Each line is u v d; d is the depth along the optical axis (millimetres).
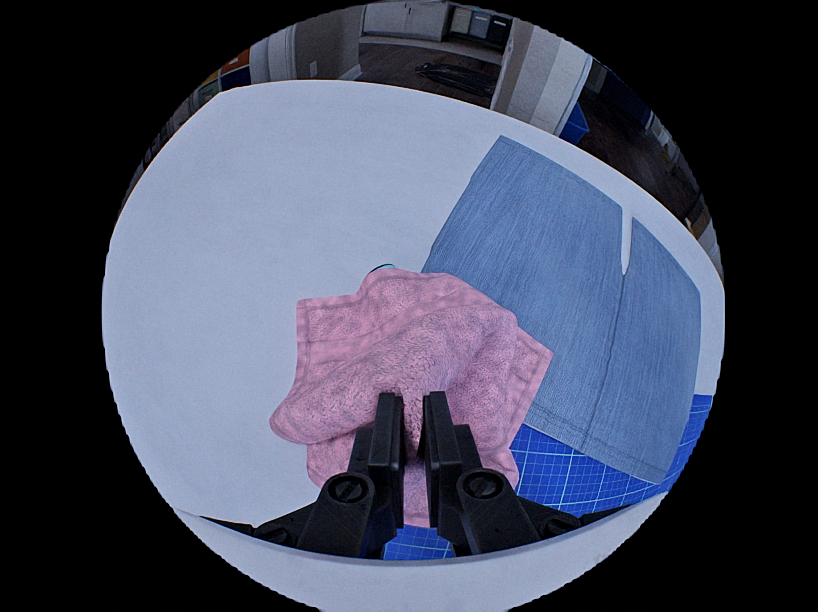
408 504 164
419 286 231
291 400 153
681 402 250
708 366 281
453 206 315
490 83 1864
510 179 339
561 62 359
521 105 522
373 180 320
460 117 387
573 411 239
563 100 461
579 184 357
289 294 263
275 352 243
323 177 317
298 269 272
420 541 194
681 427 237
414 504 174
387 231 296
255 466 205
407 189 319
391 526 61
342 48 1338
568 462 226
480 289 279
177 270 260
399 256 286
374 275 230
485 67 2063
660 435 234
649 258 327
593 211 340
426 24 2036
